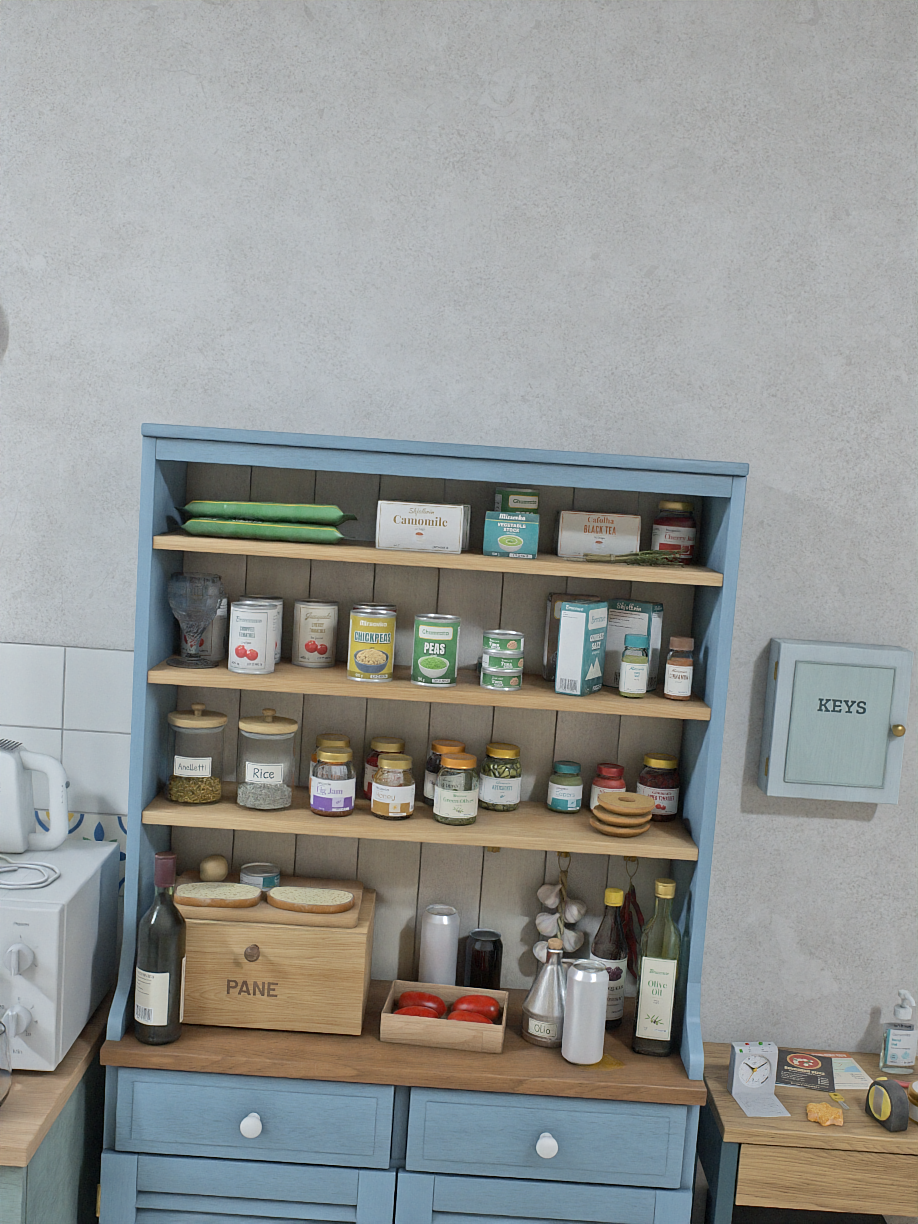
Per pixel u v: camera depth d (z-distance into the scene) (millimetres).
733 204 2271
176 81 2257
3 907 1984
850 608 2349
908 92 2248
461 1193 2100
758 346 2298
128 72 2256
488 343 2302
